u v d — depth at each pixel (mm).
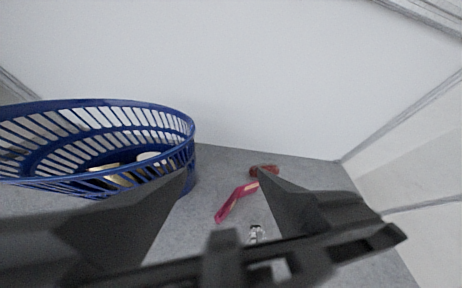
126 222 53
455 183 589
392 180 838
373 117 525
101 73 388
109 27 306
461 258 527
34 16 291
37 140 468
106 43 330
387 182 863
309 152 724
